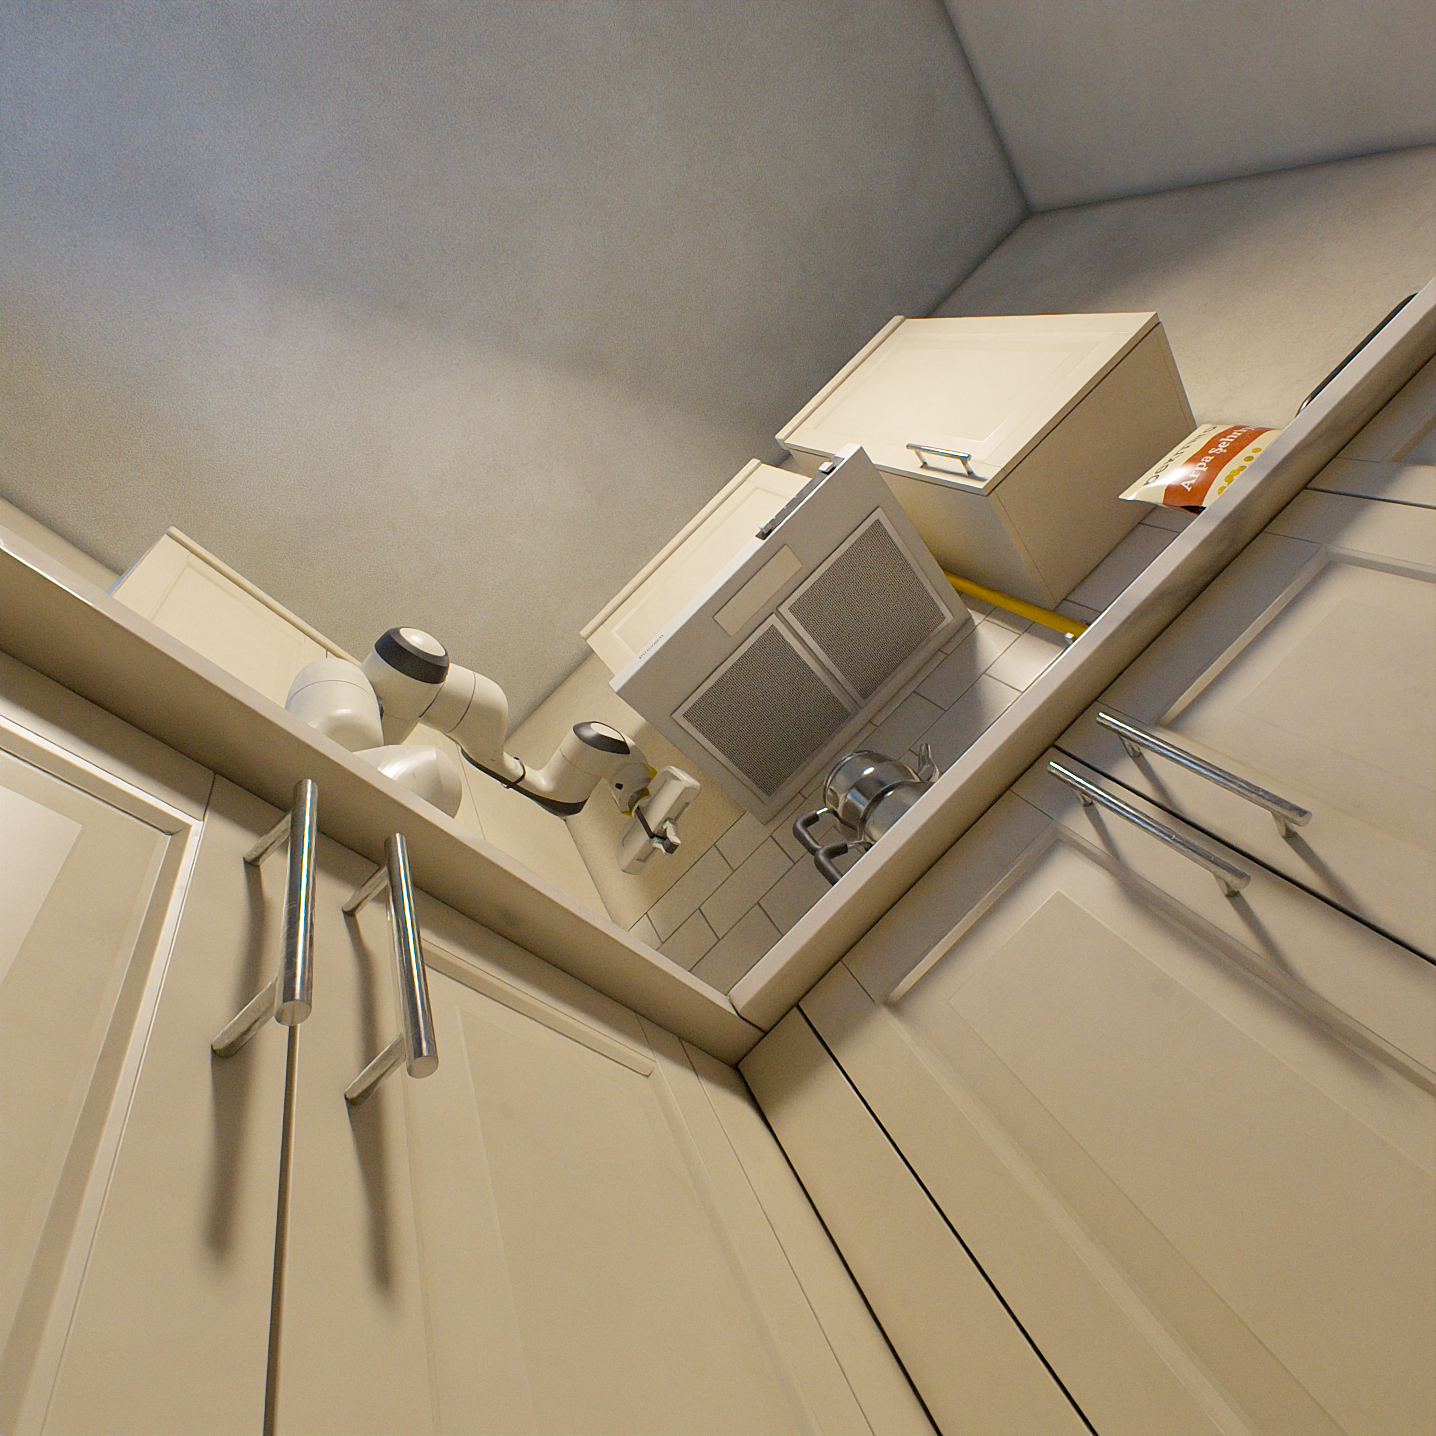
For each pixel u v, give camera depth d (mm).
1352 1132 450
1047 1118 546
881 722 1597
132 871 345
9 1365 187
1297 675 627
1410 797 533
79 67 1631
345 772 477
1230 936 544
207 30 1685
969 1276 516
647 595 1851
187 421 1927
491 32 1875
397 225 1945
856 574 1458
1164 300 1882
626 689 1365
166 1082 269
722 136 2157
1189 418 1449
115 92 1666
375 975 409
